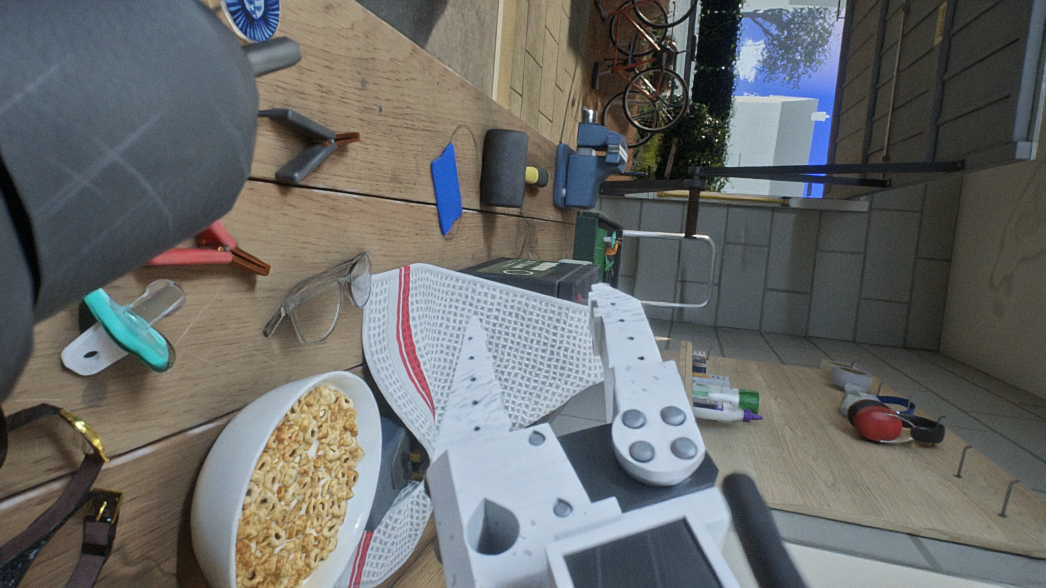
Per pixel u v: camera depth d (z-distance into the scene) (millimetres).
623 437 148
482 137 806
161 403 345
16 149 54
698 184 2458
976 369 2615
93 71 62
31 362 275
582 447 155
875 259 3053
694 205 2487
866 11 3048
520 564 127
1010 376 2344
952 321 2888
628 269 3375
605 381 199
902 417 1468
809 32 38744
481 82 3307
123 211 66
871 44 2938
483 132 808
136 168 66
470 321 207
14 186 90
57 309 67
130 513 333
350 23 487
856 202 3005
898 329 3046
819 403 1728
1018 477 1319
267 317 425
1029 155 1534
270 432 342
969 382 2321
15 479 273
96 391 306
